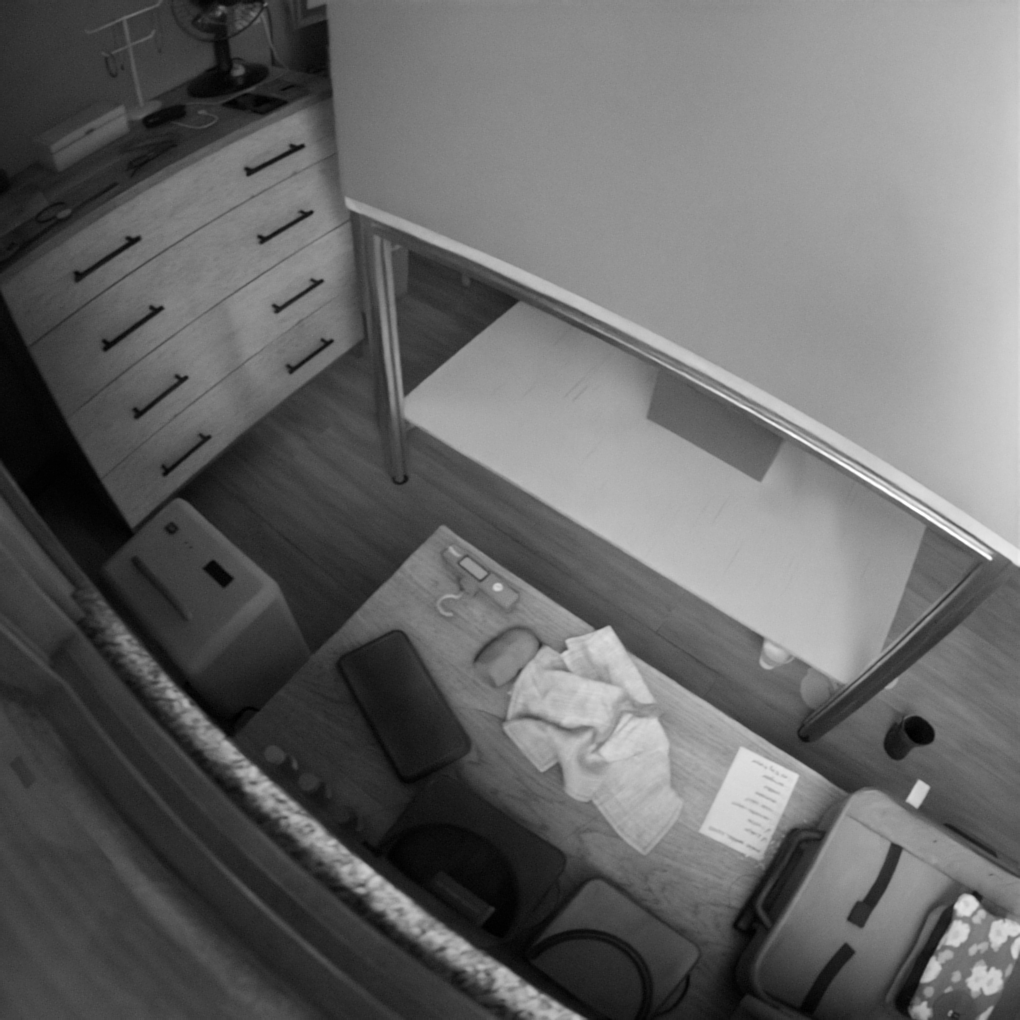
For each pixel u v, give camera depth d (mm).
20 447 1631
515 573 1721
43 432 1683
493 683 1029
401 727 969
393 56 874
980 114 499
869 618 1426
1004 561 856
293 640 1236
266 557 1703
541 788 948
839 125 609
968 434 753
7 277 978
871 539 1548
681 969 742
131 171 1148
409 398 1712
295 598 1644
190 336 1480
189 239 1321
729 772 968
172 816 390
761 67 614
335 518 1781
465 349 1821
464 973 392
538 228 968
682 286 892
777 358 875
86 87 1220
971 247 604
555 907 798
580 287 1001
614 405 1735
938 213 605
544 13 706
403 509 1809
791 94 617
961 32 452
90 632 510
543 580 1714
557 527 1803
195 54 1414
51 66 1102
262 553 1708
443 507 1819
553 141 844
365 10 833
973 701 1554
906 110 550
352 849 878
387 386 1544
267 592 1102
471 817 841
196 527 1158
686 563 1486
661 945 762
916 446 819
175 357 1474
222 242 1404
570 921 779
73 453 1565
